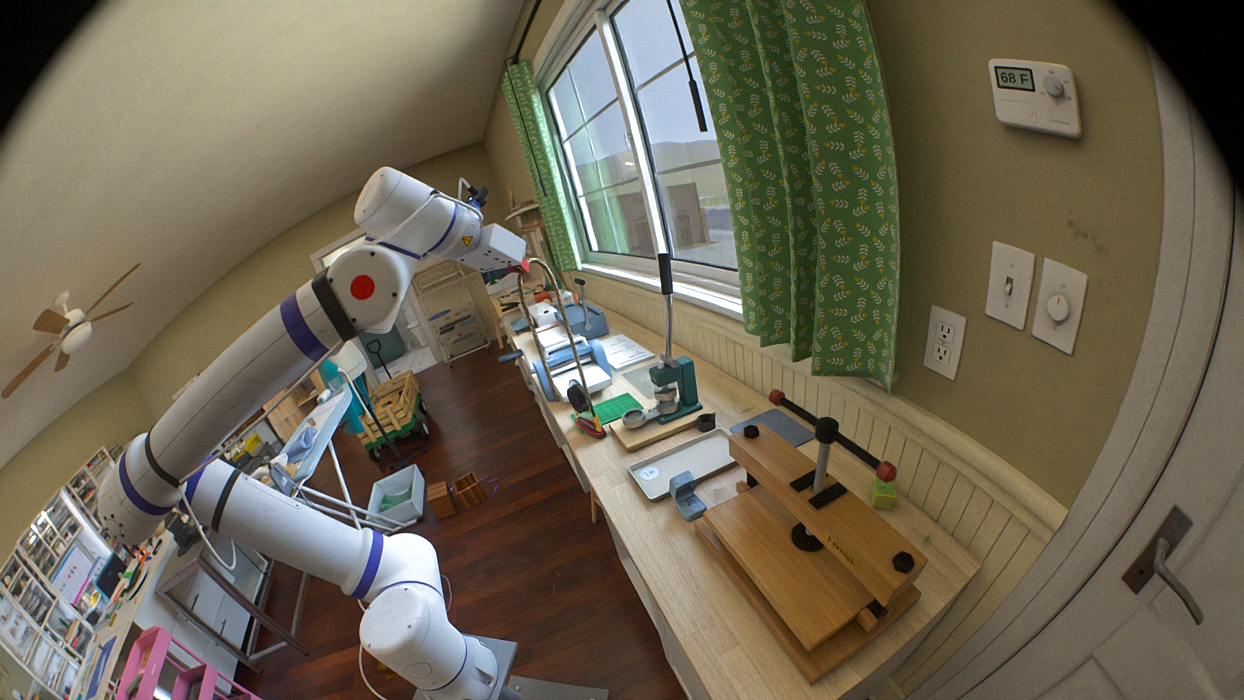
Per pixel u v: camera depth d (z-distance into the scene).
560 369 1.344
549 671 1.342
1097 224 0.126
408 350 6.107
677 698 1.160
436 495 2.129
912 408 0.560
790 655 0.490
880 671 0.548
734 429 0.943
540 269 3.527
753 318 0.774
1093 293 0.176
